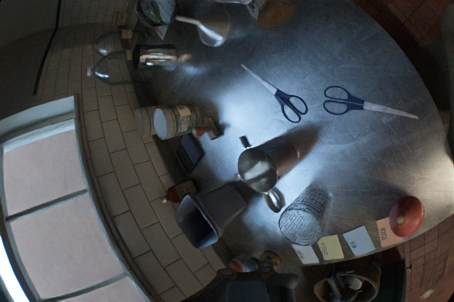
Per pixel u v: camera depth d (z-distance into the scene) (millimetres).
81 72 585
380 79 170
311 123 278
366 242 224
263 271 95
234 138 420
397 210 146
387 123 179
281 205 354
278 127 328
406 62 125
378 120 190
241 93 369
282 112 309
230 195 436
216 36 350
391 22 458
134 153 588
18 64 292
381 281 401
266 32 283
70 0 451
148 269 400
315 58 238
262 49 302
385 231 193
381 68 163
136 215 480
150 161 611
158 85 644
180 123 444
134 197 508
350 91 213
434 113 106
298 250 354
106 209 429
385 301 255
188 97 512
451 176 81
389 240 184
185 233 480
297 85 277
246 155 316
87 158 464
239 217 486
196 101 489
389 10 422
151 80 685
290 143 308
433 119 110
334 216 277
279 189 362
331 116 248
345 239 262
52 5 349
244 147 388
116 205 457
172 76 552
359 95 204
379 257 395
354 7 151
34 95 371
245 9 293
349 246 255
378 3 455
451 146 89
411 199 133
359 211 237
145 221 487
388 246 185
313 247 323
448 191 84
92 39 711
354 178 239
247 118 376
